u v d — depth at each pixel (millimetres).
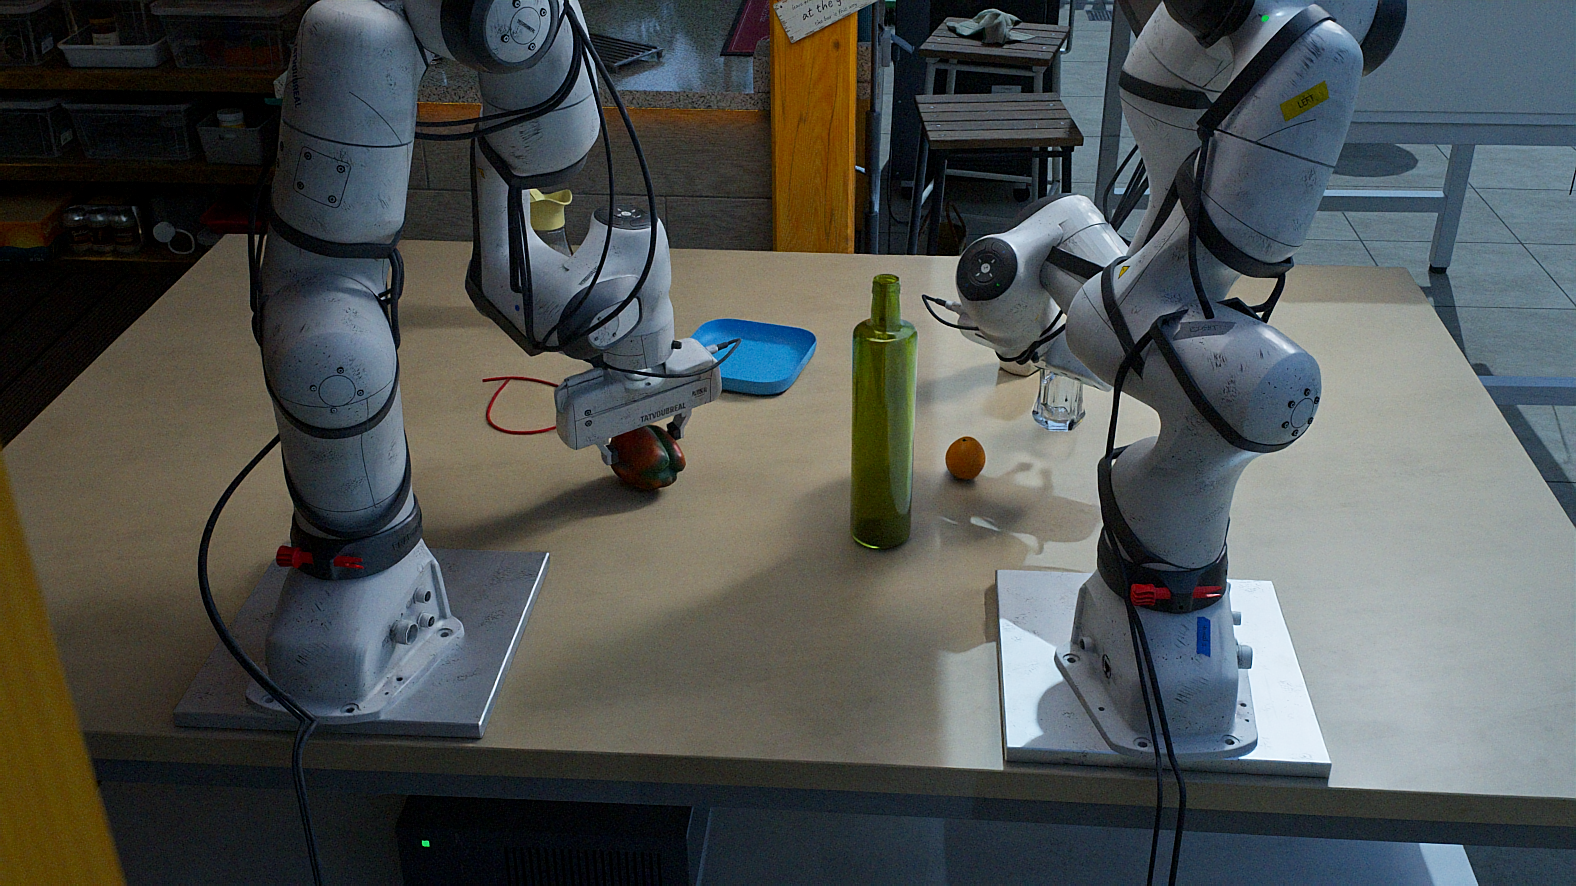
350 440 1434
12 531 128
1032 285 1689
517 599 1661
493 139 1524
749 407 2074
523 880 1997
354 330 1360
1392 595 1706
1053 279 1691
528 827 1964
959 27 4086
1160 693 1436
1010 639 1602
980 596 1699
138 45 4055
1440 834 1472
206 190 4411
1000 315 1689
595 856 1969
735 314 2328
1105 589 1509
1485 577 1737
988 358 2203
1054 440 1999
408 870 2001
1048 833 2138
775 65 2616
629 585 1715
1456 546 1790
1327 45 1298
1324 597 1702
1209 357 1336
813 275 2455
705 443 1989
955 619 1662
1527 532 1816
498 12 1315
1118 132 4208
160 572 1736
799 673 1581
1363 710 1537
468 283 1701
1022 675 1551
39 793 133
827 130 2665
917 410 2068
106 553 1768
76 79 4066
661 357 1770
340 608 1498
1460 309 4171
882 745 1487
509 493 1882
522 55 1353
